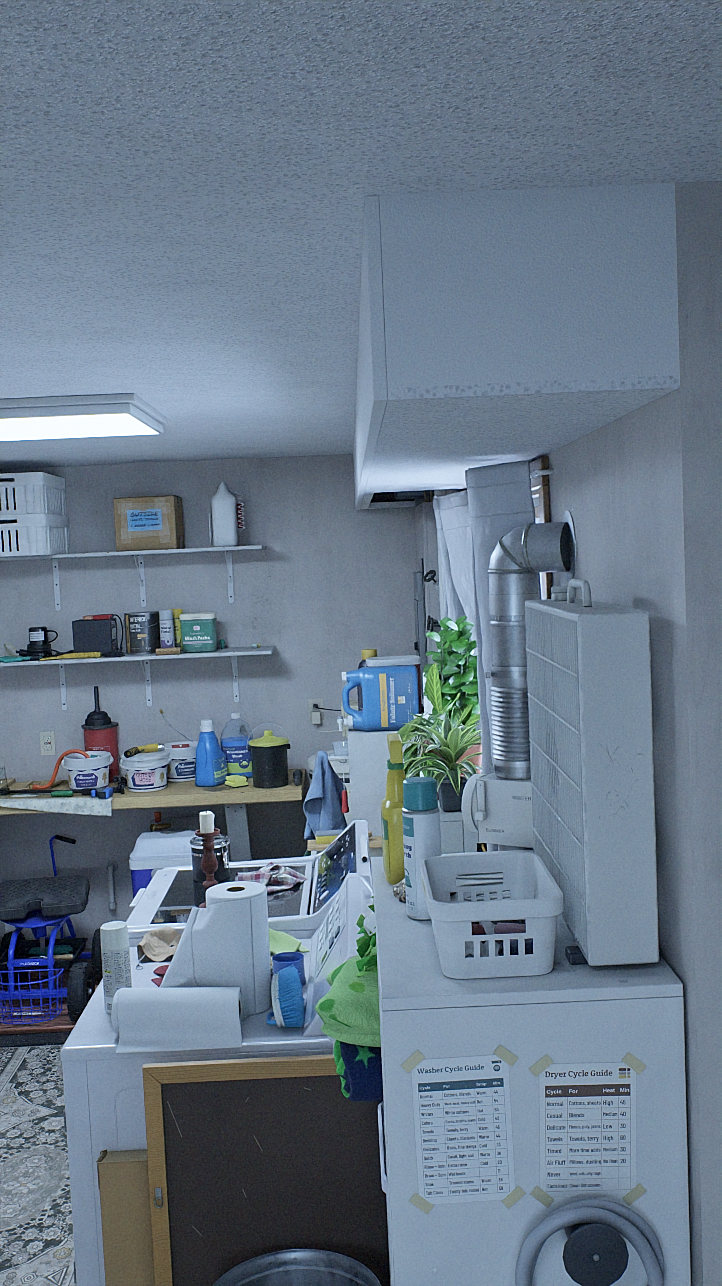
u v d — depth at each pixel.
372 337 1.608
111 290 2.080
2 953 5.519
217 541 5.474
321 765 4.750
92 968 5.246
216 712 5.783
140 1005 2.653
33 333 2.431
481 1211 1.738
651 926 1.747
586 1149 1.732
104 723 5.645
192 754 5.599
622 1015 1.720
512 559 2.489
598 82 1.239
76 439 4.505
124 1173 2.590
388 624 5.764
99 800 5.264
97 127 1.302
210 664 5.766
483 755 2.955
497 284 1.605
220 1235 2.574
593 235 1.602
